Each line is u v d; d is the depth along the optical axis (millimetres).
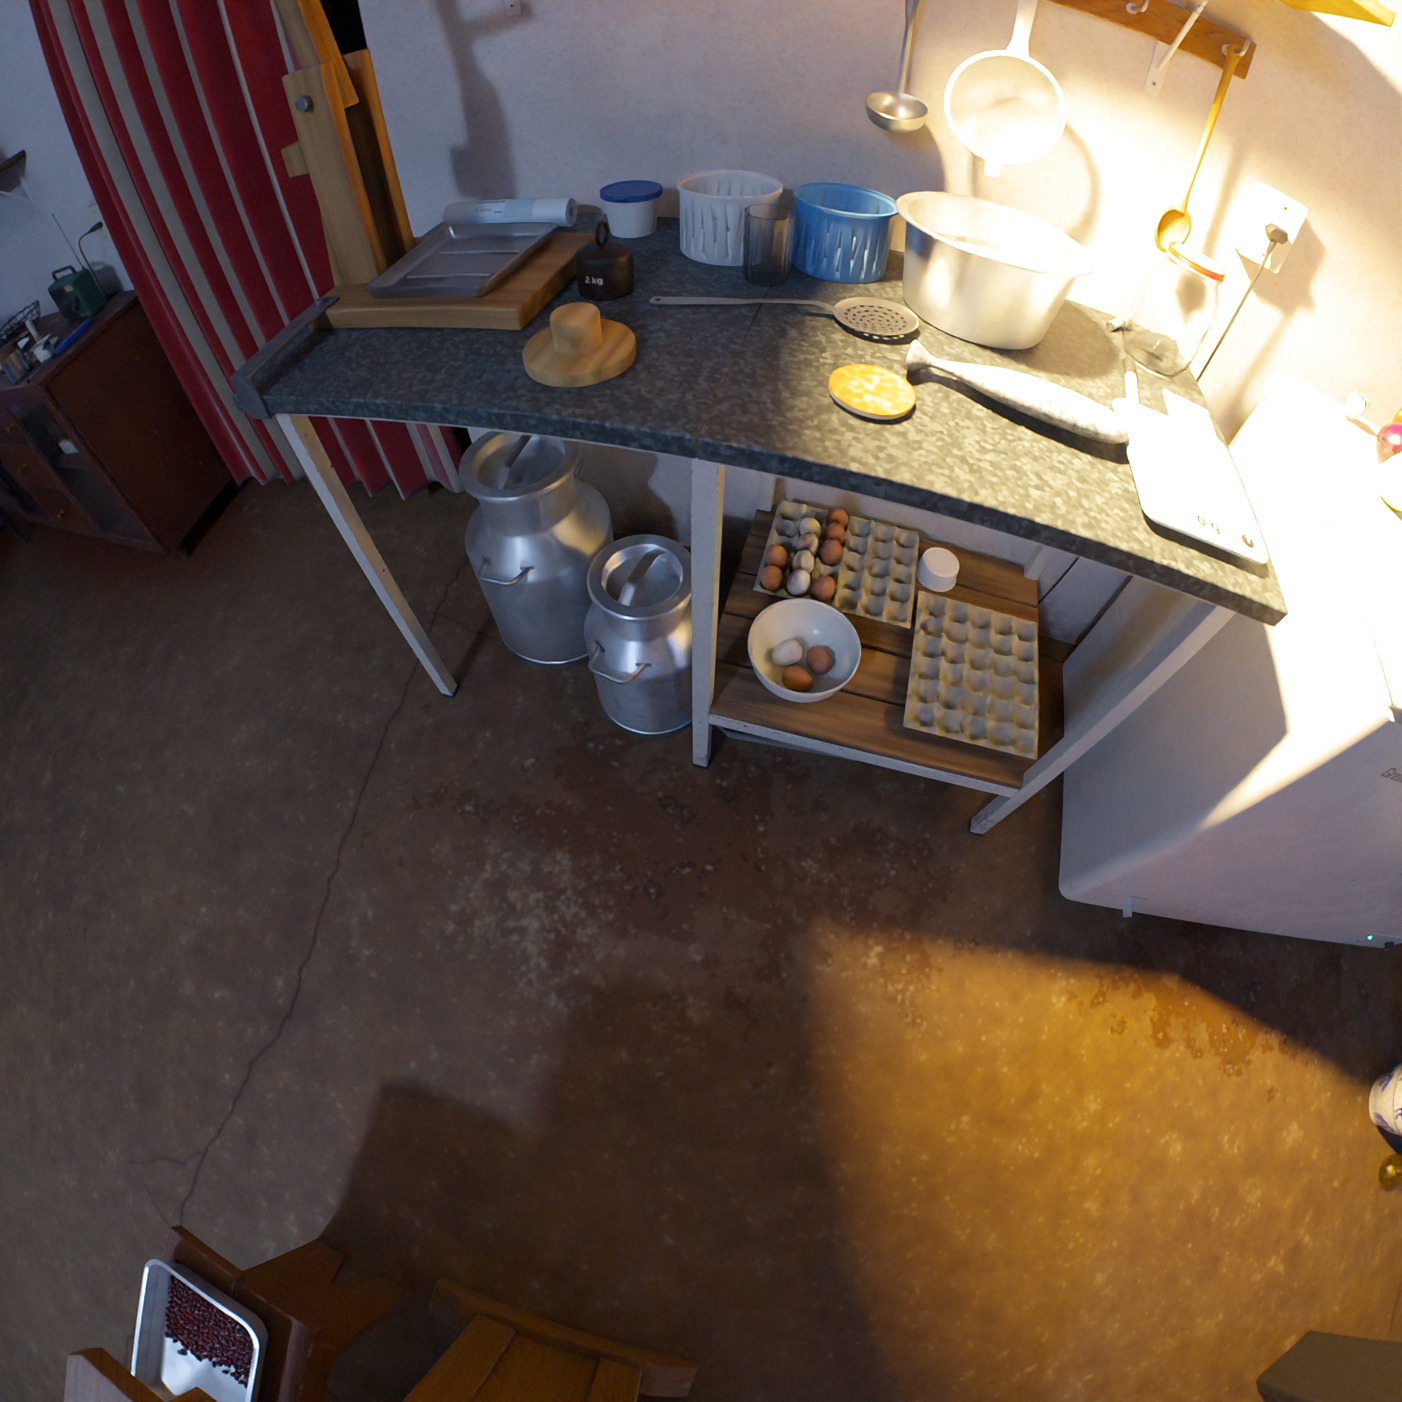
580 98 716
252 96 635
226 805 1240
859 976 1104
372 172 619
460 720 1362
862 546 1255
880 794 1286
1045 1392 627
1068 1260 783
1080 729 846
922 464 551
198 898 1125
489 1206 873
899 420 584
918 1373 691
